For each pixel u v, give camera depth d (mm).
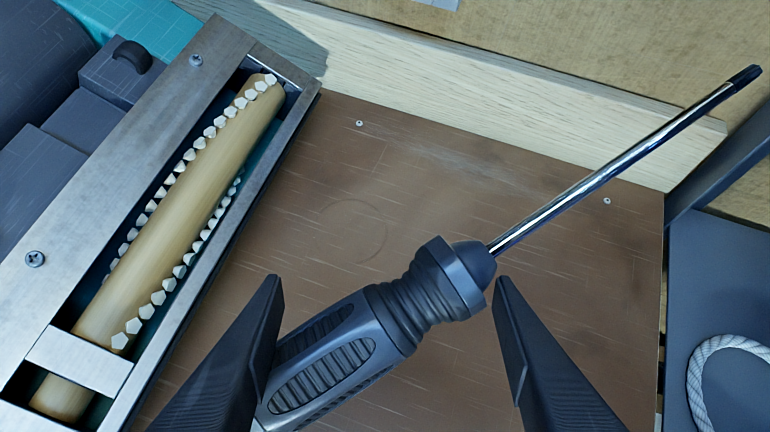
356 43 441
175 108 358
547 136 455
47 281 282
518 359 140
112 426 273
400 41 422
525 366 134
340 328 157
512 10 383
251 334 144
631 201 454
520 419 346
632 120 406
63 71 359
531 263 413
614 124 416
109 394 277
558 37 388
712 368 393
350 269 400
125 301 305
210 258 332
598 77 406
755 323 417
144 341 347
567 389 125
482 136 485
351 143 470
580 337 381
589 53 390
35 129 315
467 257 162
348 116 488
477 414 346
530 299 396
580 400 122
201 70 378
